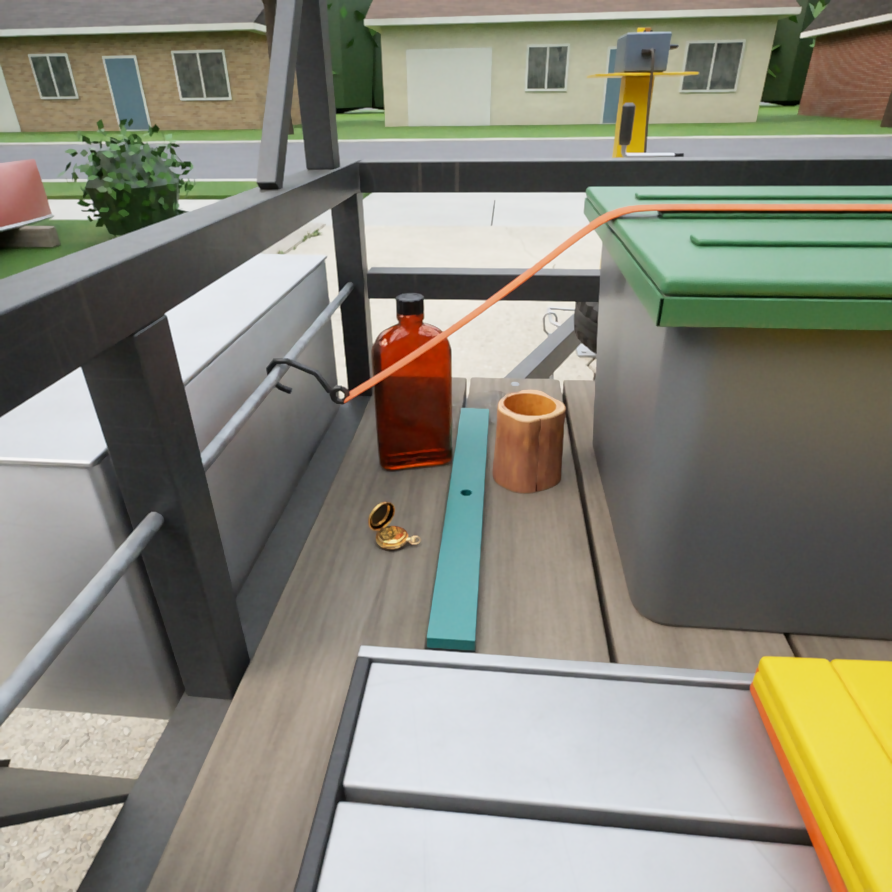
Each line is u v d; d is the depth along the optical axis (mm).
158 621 474
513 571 596
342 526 664
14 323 259
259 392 574
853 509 444
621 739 368
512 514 677
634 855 311
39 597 461
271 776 420
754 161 782
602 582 586
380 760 358
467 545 607
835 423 408
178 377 394
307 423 829
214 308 670
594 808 333
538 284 887
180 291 392
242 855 376
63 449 402
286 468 752
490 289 898
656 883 300
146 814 420
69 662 496
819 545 465
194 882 363
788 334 378
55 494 408
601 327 704
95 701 518
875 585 481
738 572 487
